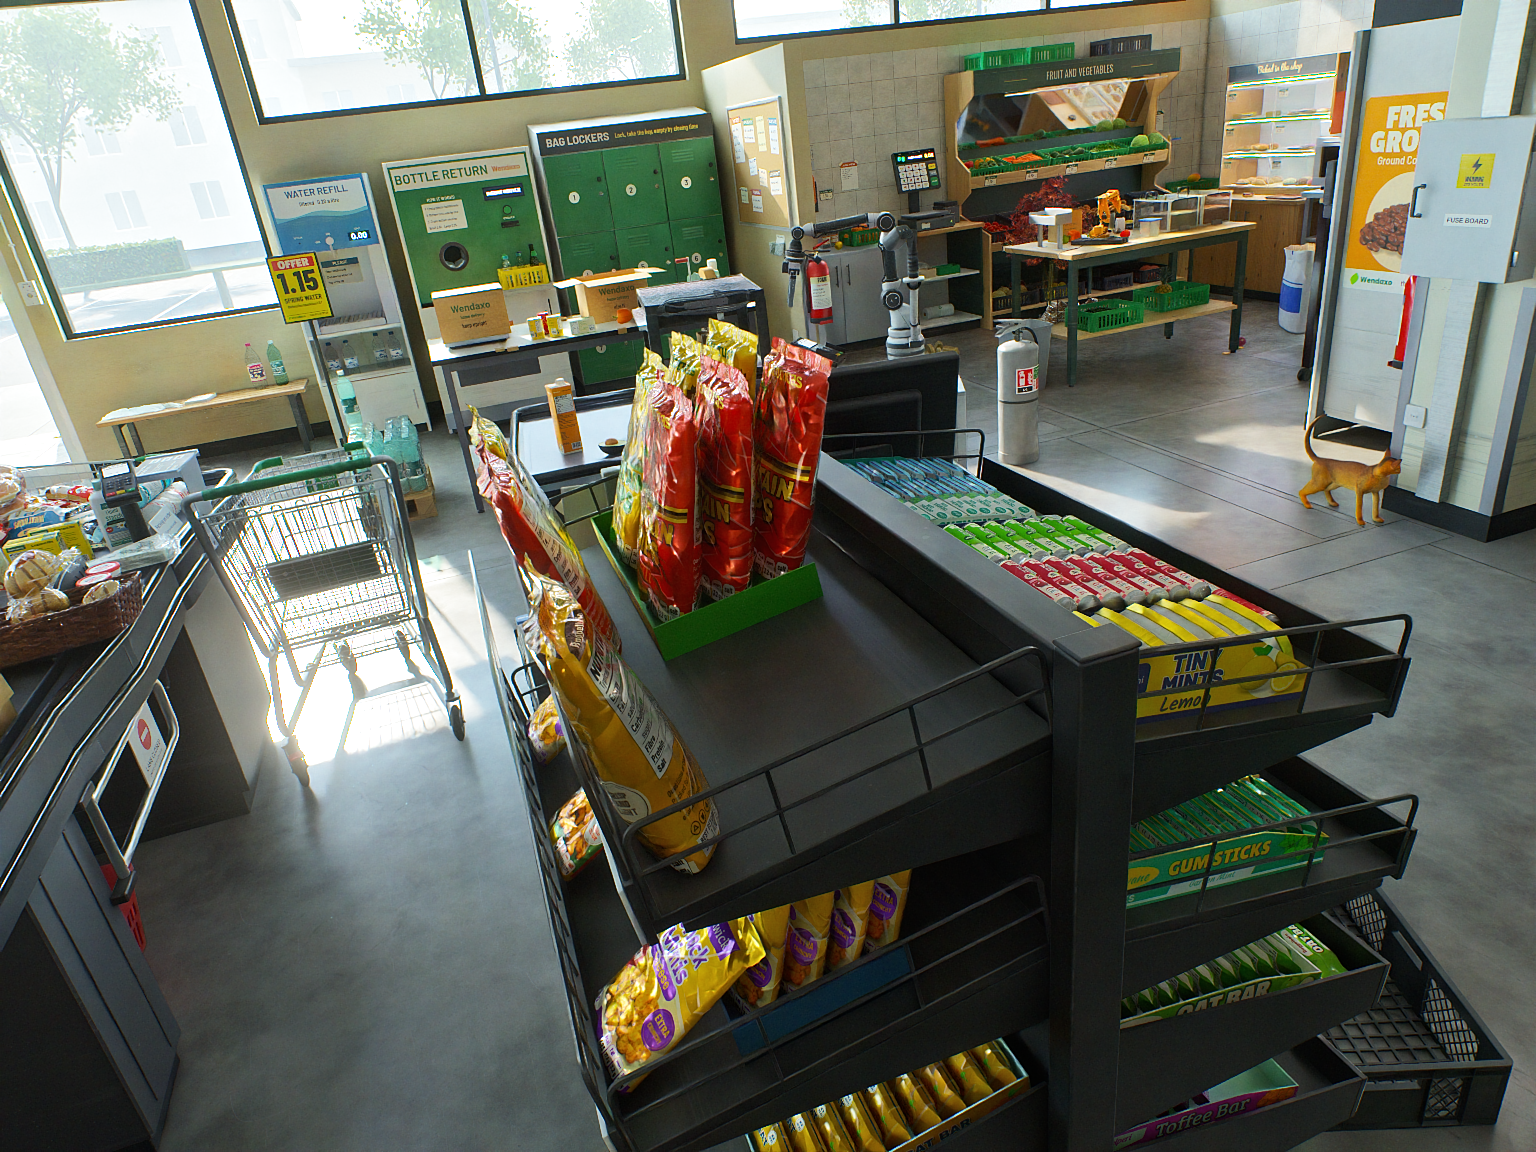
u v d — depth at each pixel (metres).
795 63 5.917
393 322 6.889
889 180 8.209
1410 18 4.078
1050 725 0.646
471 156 6.430
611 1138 0.648
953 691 0.717
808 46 7.618
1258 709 0.729
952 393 1.311
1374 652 0.767
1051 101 8.300
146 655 2.300
